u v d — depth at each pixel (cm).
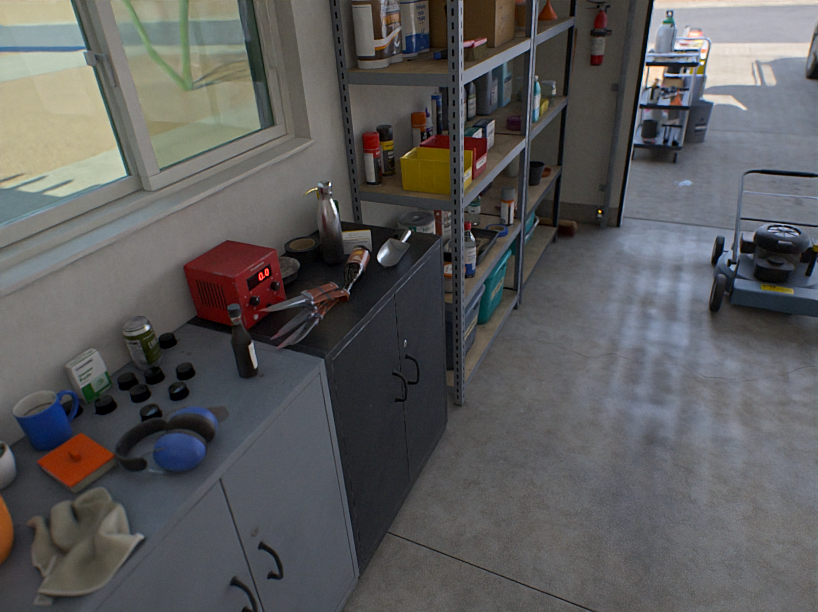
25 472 109.1
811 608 166.4
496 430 236.6
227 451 110.8
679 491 204.8
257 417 118.8
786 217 400.7
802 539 185.7
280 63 179.1
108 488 104.5
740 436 225.9
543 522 196.9
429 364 203.4
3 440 114.7
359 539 174.7
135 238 134.6
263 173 171.8
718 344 278.5
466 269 238.4
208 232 155.6
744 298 290.1
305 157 189.5
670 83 630.8
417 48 218.3
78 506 96.8
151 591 97.0
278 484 127.2
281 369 132.7
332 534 156.7
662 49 515.4
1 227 118.8
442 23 228.1
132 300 137.0
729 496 201.7
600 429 233.6
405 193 211.7
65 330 122.7
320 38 185.3
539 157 402.9
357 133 216.7
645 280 336.2
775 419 232.8
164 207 140.6
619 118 357.9
